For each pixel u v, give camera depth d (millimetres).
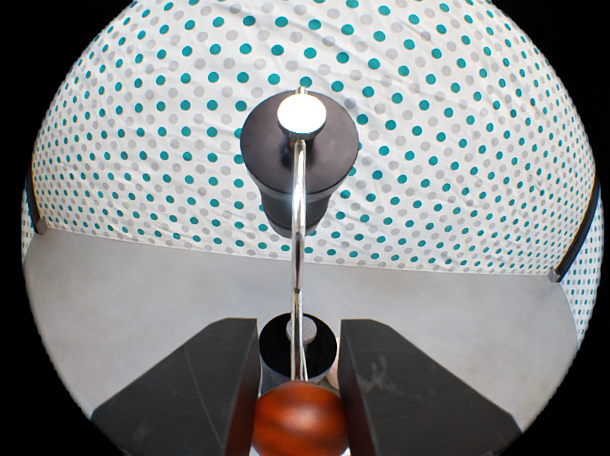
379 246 451
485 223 423
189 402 51
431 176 370
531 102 279
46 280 320
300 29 252
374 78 289
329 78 291
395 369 66
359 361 70
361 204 401
